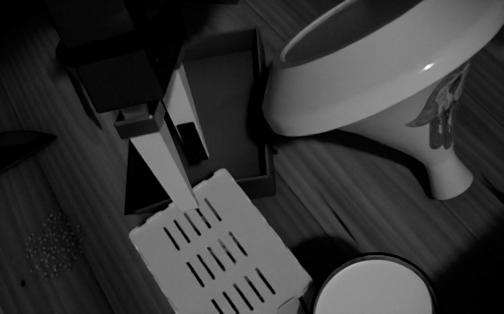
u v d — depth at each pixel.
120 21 0.290
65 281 0.532
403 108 0.398
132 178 0.574
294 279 0.396
